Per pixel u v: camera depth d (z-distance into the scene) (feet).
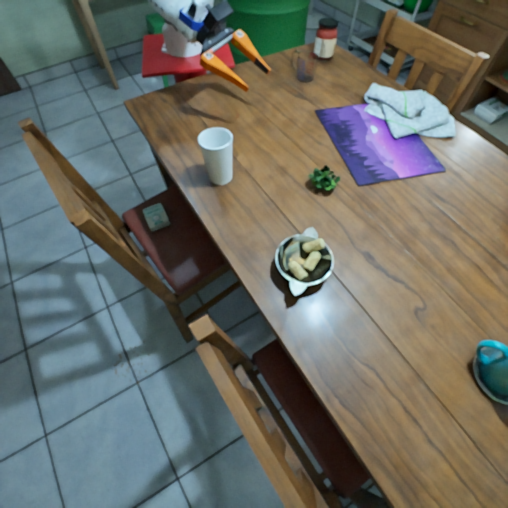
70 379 4.022
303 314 1.962
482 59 2.841
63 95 7.634
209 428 3.735
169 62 3.509
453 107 3.284
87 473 3.461
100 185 5.905
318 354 1.829
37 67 7.663
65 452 3.569
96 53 7.953
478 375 1.734
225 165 2.368
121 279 4.823
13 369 4.076
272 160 2.711
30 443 3.611
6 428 3.691
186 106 3.156
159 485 3.414
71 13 7.208
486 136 6.616
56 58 7.750
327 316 1.955
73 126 6.921
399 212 2.405
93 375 4.054
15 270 4.904
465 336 1.879
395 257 2.186
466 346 1.845
